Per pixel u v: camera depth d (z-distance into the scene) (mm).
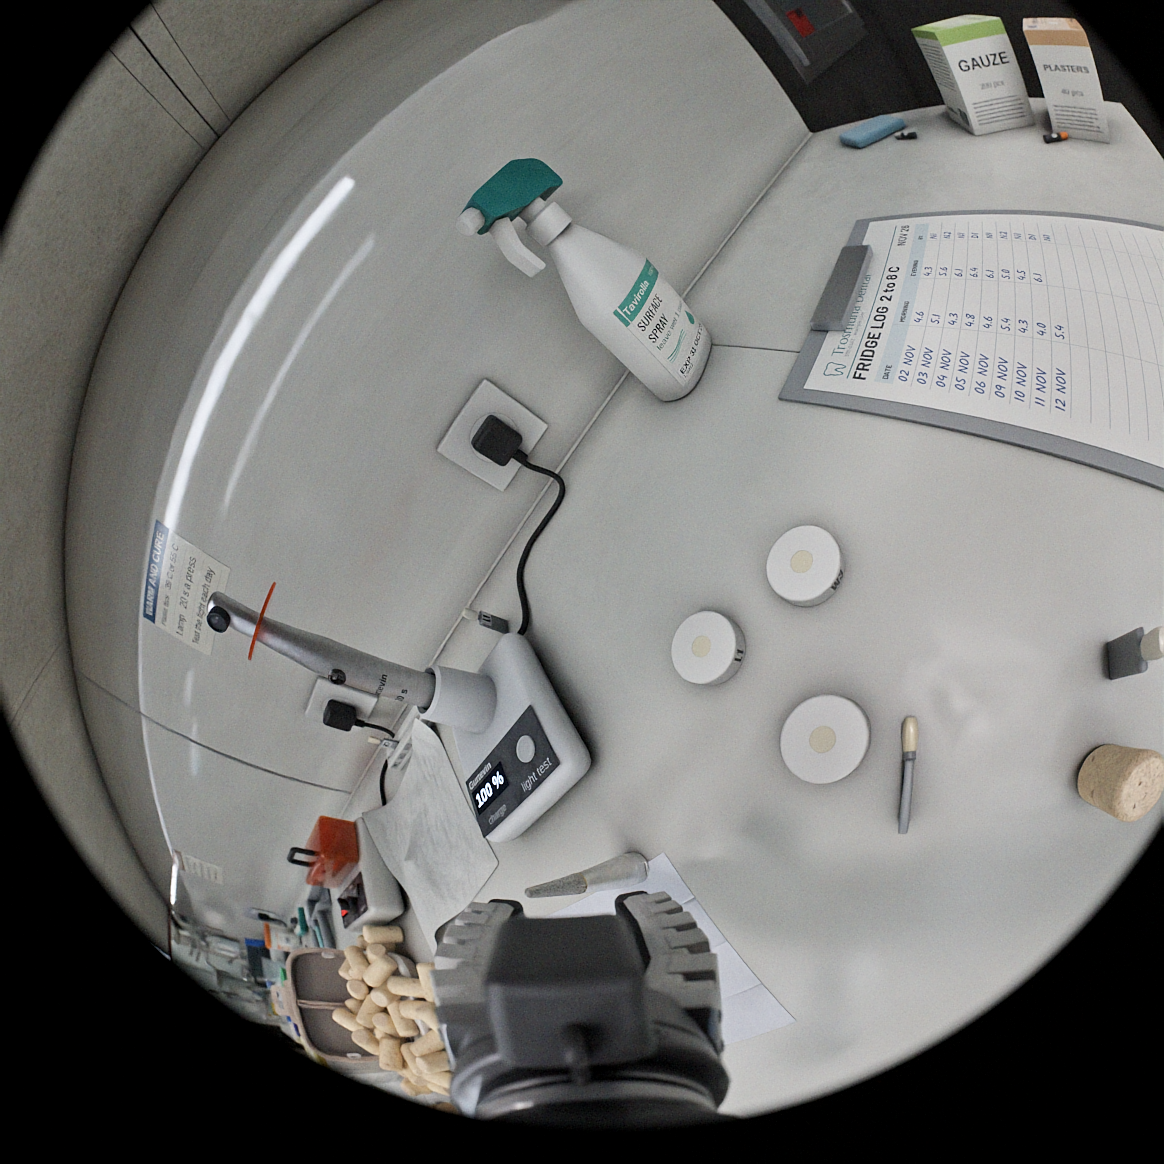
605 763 192
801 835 104
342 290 258
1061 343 102
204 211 156
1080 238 89
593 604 275
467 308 320
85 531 137
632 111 317
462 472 365
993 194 157
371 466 317
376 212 248
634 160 341
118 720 151
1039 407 108
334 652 179
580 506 352
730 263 392
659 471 300
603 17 248
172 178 113
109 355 134
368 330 281
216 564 247
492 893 168
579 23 243
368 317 278
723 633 179
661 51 296
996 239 148
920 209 216
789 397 239
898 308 199
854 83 468
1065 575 78
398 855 244
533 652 271
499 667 257
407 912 190
